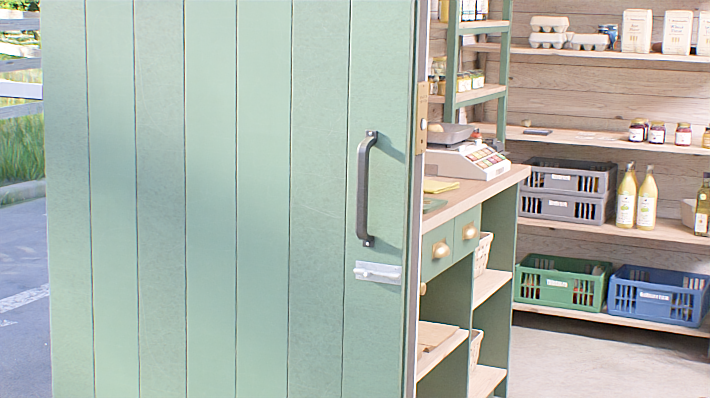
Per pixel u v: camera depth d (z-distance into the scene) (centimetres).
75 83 236.4
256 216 222.7
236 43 217.8
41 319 482.7
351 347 218.6
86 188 240.1
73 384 251.6
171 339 237.3
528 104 506.6
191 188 228.3
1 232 649.4
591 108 494.5
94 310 245.1
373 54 205.6
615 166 479.1
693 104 475.3
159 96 227.7
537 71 502.1
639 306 463.7
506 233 389.4
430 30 450.6
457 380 352.6
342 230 214.9
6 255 594.8
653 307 461.0
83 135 237.9
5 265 573.6
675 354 455.0
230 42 218.2
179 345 236.7
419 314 354.3
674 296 484.4
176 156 228.5
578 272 501.5
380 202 210.3
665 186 486.5
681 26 436.7
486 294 362.7
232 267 227.4
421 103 218.6
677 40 438.3
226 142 222.7
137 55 228.3
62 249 246.0
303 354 223.7
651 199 454.6
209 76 221.7
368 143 205.4
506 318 395.0
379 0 203.2
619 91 487.8
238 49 217.7
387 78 205.2
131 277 239.0
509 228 388.6
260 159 220.0
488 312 397.6
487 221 391.7
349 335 218.3
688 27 435.8
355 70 207.7
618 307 479.4
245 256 225.5
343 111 210.3
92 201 240.0
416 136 218.2
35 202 741.2
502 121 464.1
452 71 395.9
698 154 478.1
